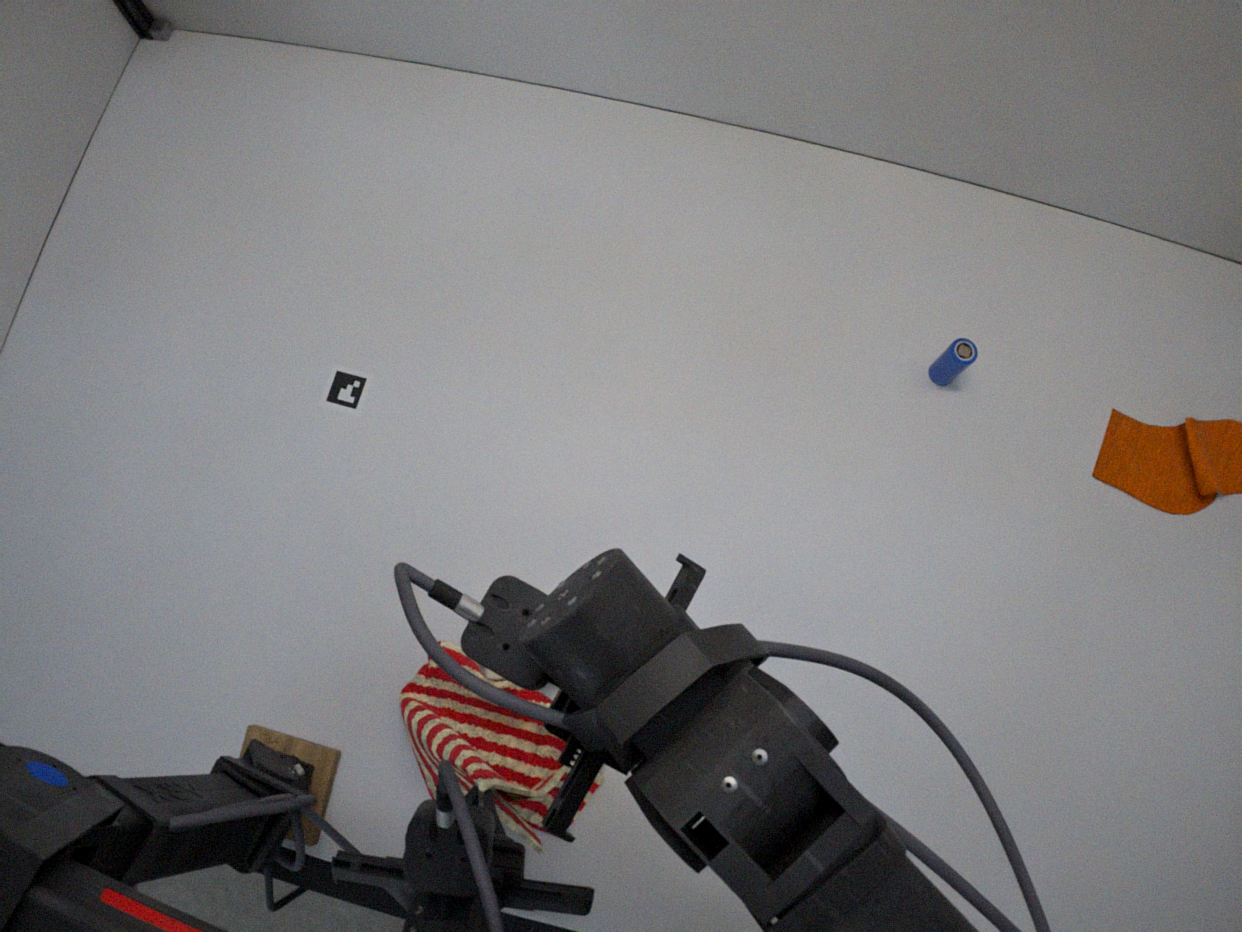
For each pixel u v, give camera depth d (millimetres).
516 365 871
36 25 791
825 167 919
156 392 866
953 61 748
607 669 387
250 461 851
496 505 842
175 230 905
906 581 827
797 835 350
